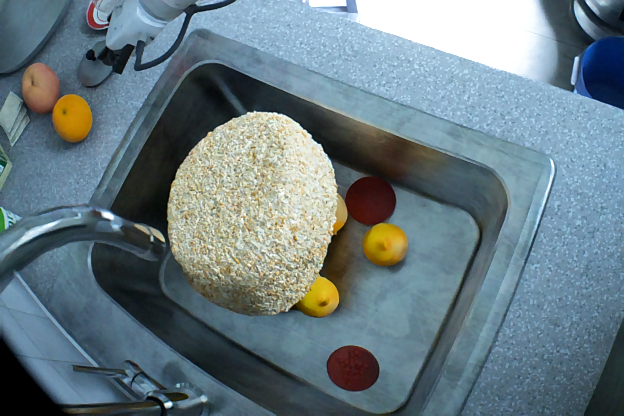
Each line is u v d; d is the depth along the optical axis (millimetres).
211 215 453
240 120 545
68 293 408
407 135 536
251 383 419
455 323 471
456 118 547
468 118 547
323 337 551
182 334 458
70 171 510
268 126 513
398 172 636
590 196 486
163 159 580
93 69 586
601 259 444
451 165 545
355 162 678
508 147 520
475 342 404
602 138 523
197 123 641
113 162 517
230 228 429
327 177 508
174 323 481
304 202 442
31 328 310
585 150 516
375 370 520
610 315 407
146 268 563
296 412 390
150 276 566
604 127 530
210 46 614
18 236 146
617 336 967
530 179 500
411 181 645
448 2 1800
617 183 491
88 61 594
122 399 323
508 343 402
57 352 311
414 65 588
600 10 1464
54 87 544
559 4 1779
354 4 1491
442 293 586
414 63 590
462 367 389
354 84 577
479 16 1759
